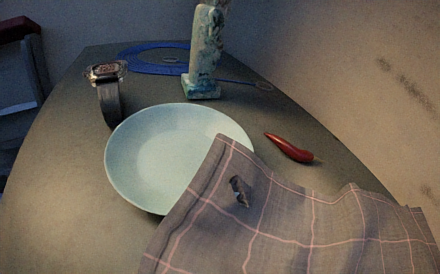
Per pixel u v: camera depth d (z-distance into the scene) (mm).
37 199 88
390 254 92
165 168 133
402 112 147
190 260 81
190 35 527
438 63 94
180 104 174
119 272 74
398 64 139
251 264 90
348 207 111
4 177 397
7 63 277
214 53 188
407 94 137
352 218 102
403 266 81
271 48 337
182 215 89
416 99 128
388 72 154
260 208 116
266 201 121
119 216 101
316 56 249
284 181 141
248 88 286
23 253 57
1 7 184
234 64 377
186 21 488
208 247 91
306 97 287
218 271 80
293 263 92
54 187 100
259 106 245
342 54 207
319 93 261
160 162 136
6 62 273
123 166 119
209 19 164
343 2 177
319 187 149
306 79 279
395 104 154
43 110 161
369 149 196
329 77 237
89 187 110
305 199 132
